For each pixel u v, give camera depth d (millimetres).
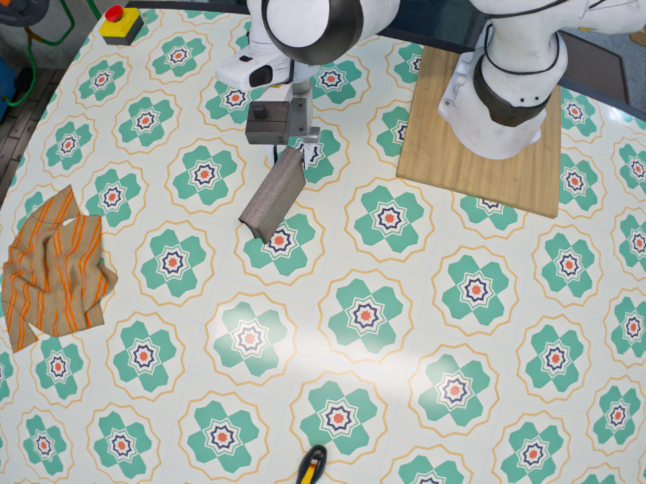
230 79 473
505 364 608
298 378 612
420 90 726
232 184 701
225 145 722
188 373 616
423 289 645
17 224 694
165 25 813
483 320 629
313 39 359
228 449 583
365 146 714
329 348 624
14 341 627
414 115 712
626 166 697
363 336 628
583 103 737
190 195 697
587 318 622
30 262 651
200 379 614
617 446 555
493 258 655
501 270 650
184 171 710
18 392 603
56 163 727
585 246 656
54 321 636
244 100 747
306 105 531
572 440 566
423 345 621
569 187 687
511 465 562
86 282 638
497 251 658
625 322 616
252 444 585
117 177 712
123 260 669
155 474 570
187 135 730
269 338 630
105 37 778
